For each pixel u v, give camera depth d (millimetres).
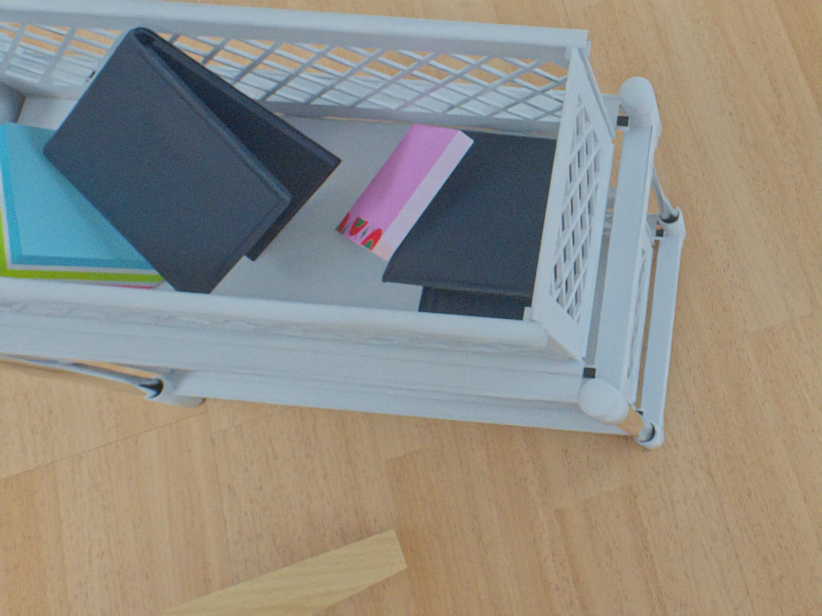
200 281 466
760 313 782
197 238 460
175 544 735
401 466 750
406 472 749
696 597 715
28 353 501
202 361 499
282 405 767
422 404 719
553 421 713
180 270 467
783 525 730
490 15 876
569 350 460
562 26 871
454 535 733
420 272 463
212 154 446
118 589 726
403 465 750
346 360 497
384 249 467
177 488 749
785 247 800
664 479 743
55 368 607
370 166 542
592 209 508
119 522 742
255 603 500
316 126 551
